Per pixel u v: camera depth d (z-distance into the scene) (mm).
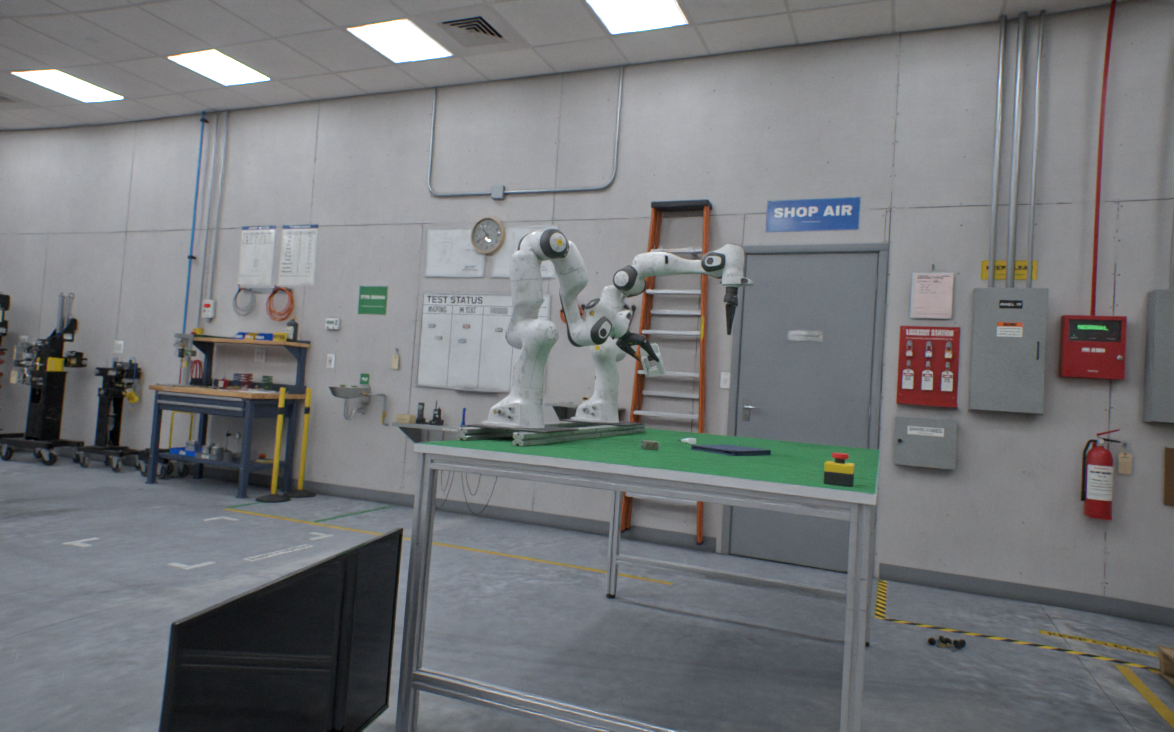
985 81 4520
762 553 4857
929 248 4582
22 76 6641
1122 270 4190
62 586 3425
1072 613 4085
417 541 2167
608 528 5277
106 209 7613
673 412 5148
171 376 7095
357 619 2050
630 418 5125
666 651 3048
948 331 4506
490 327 5757
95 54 5953
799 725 2448
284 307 6600
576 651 2979
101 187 7664
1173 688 3121
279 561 4067
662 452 2387
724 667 2917
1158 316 3999
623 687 2658
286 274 6613
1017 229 4403
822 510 1744
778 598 3964
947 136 4583
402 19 4981
